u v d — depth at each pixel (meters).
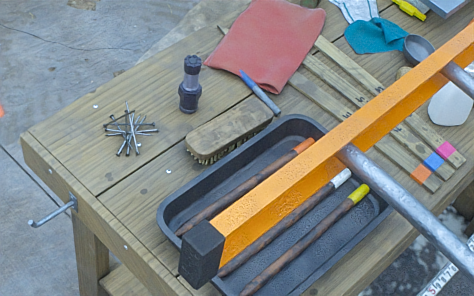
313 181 0.951
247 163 1.277
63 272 2.119
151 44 2.584
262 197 0.852
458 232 2.106
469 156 1.276
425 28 1.471
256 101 1.305
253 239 0.910
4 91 2.501
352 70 1.390
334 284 1.154
